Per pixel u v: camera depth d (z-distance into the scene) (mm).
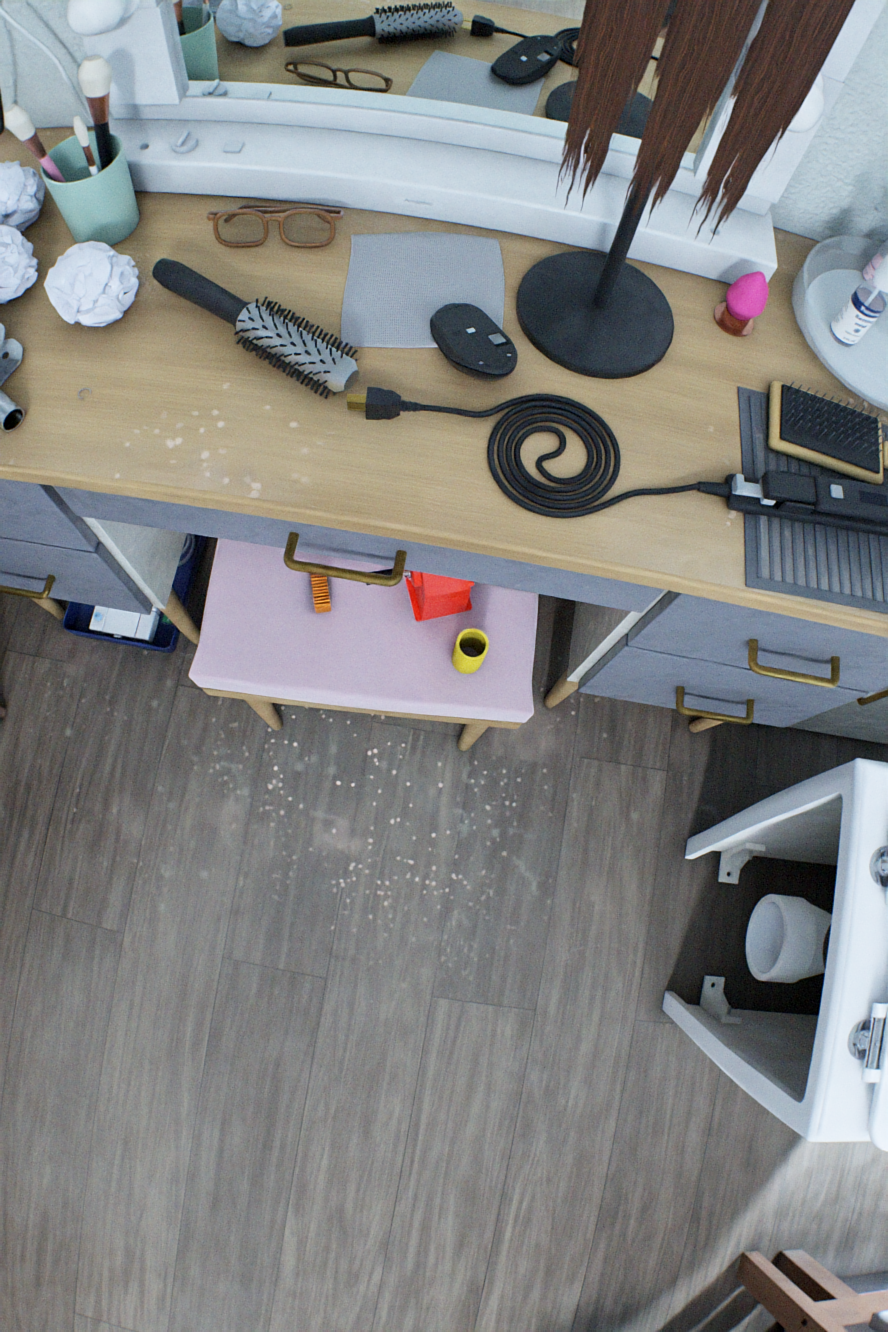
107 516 707
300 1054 1167
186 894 1227
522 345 668
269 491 610
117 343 644
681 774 1342
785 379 683
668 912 1272
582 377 662
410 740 1327
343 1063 1168
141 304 658
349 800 1292
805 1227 1111
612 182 685
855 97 561
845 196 680
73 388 628
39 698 1299
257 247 684
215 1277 1037
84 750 1281
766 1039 1066
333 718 1329
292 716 1324
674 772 1342
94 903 1209
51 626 1338
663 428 654
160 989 1179
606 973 1237
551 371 662
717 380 674
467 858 1278
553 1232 1101
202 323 654
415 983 1214
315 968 1210
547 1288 1068
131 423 621
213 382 637
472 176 672
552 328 658
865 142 607
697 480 641
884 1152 1156
